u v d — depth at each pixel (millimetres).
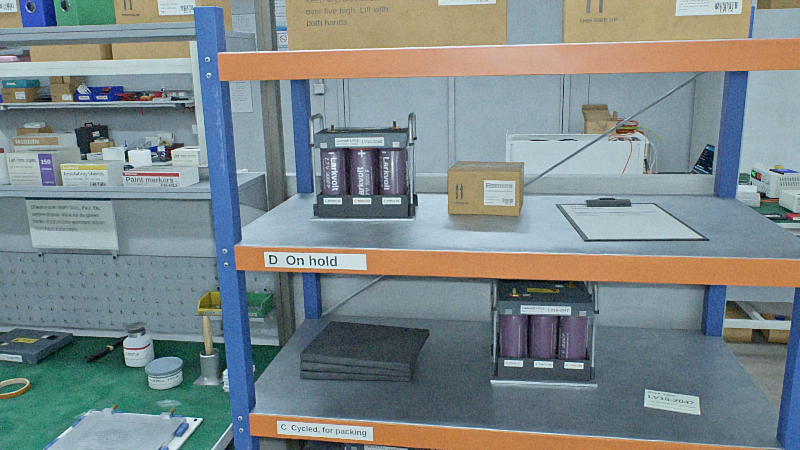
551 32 5661
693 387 1408
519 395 1391
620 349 1598
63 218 1878
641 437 1228
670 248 1172
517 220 1401
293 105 1694
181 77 6302
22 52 1989
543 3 5616
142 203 1887
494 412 1327
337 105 6120
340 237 1298
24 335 1891
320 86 6054
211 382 1643
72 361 1787
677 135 5696
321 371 1477
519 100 5842
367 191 1427
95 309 1944
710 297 1638
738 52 1034
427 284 1805
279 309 1836
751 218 1371
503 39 1151
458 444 1282
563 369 1433
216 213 1250
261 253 1252
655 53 1054
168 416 1439
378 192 1504
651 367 1502
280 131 1736
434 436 1286
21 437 1423
